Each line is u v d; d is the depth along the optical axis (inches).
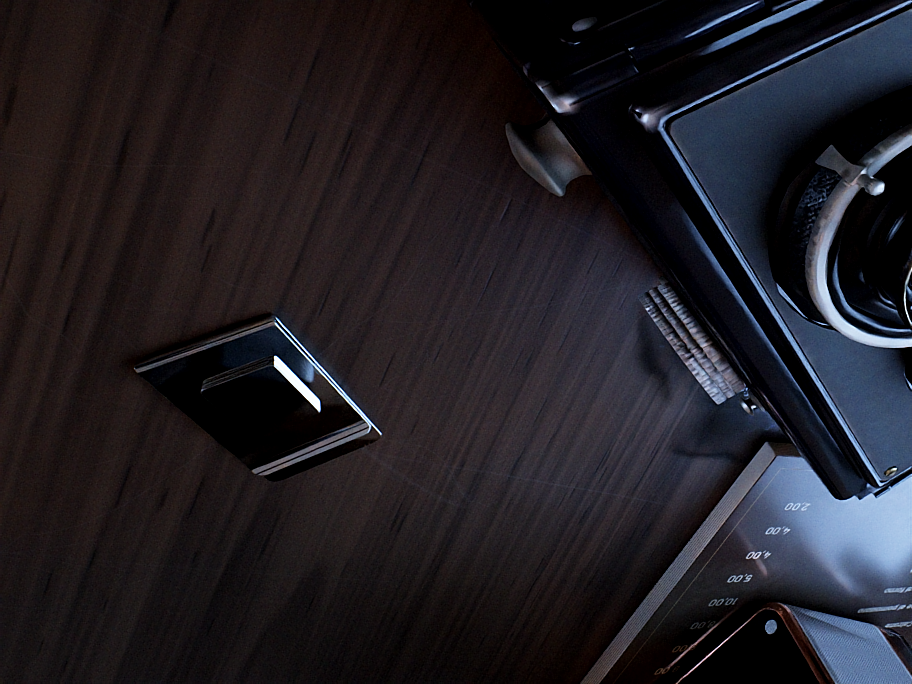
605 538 9.81
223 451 6.93
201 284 6.16
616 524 9.78
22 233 5.46
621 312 8.17
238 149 5.81
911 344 5.05
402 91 6.13
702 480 10.11
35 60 5.03
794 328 4.96
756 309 4.84
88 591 7.00
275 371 6.57
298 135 5.94
